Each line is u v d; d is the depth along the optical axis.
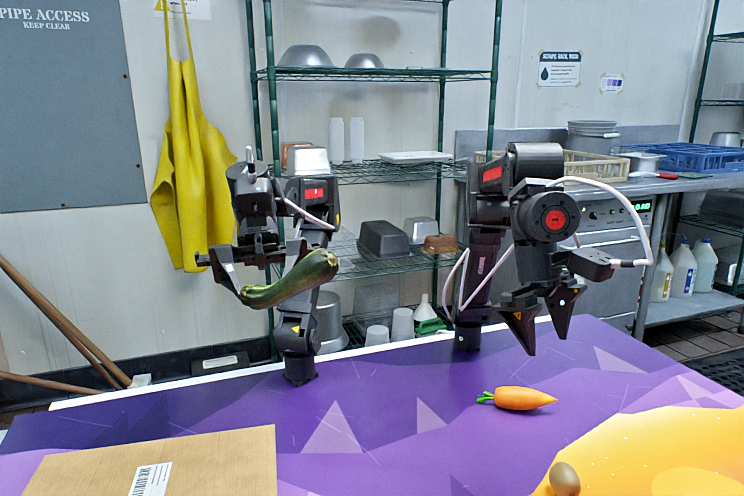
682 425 0.869
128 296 2.142
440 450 0.808
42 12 1.760
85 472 0.756
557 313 0.726
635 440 0.831
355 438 0.837
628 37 2.706
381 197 2.442
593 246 2.088
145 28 1.890
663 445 0.819
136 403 0.933
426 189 2.520
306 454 0.799
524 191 0.644
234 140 2.120
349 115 2.269
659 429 0.858
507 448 0.812
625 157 2.304
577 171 2.413
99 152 1.945
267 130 2.157
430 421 0.880
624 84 2.786
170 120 1.966
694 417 0.890
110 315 2.137
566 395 0.956
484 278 1.005
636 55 2.759
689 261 2.668
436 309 2.576
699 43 2.899
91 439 0.835
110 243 2.057
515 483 0.739
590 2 2.559
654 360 1.082
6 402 2.073
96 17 1.820
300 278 0.569
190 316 2.264
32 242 1.954
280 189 0.769
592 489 0.727
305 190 0.907
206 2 1.938
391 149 2.390
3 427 1.973
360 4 2.150
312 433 0.849
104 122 1.922
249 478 0.744
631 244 2.237
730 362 2.426
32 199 1.908
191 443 0.819
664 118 2.964
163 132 2.013
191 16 1.933
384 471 0.763
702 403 0.931
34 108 1.829
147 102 1.962
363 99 2.272
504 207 0.897
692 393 0.962
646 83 2.840
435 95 2.394
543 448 0.812
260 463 0.774
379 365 1.063
